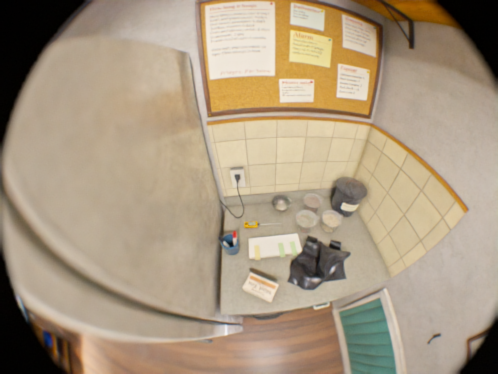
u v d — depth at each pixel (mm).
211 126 637
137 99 196
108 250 139
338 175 904
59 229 66
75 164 92
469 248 169
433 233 349
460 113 157
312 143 741
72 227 86
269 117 630
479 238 131
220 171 814
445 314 181
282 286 619
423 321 279
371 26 281
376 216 722
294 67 478
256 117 626
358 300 835
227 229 853
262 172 846
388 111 519
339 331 987
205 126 640
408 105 390
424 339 219
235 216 913
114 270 141
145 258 220
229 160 773
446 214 291
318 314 1172
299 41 395
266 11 298
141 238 220
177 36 331
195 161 537
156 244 263
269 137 705
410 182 472
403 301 446
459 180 229
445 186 290
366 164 773
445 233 290
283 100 579
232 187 901
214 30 341
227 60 441
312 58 447
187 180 458
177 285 309
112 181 161
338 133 704
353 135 712
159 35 303
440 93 209
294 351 932
